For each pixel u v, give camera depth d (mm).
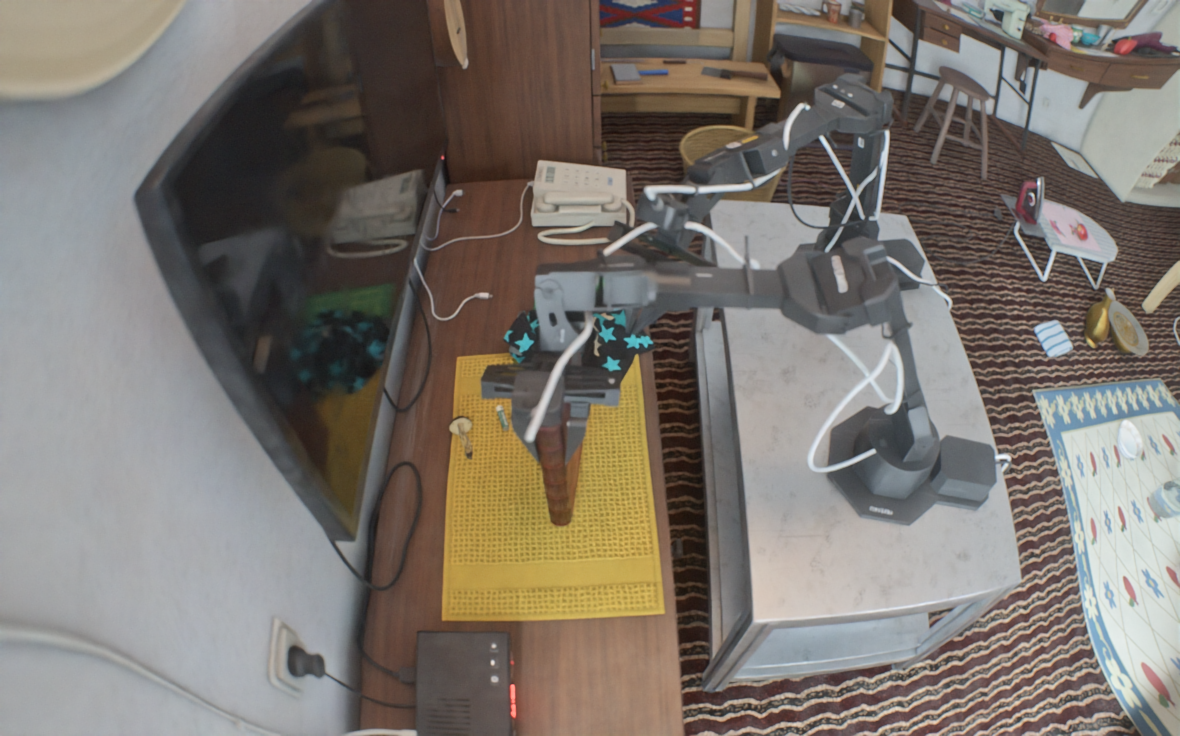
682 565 1380
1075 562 1245
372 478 953
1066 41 2088
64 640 226
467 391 1032
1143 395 1598
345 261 592
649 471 933
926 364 1056
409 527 883
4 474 209
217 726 378
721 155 748
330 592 743
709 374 1524
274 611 579
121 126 296
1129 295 1981
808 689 1177
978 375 1693
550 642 778
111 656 259
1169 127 2219
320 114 501
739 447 968
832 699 1155
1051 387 1652
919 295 1168
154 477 392
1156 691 978
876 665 1093
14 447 215
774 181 2056
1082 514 1340
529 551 858
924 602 781
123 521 330
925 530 854
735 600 1174
